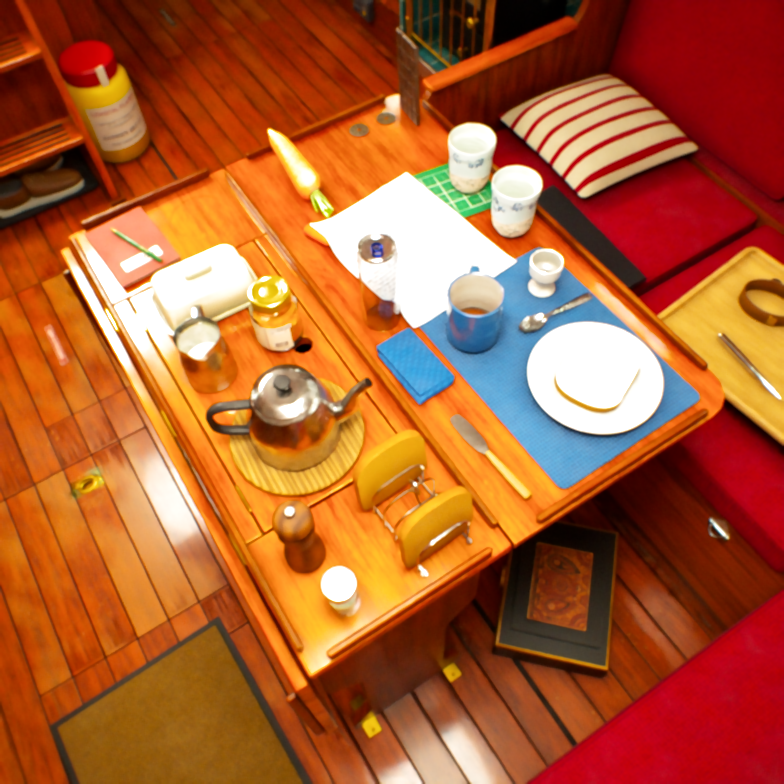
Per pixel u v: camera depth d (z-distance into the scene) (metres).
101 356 2.052
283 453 0.963
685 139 1.686
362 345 1.103
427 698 1.551
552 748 1.492
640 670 1.564
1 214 2.333
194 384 1.077
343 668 1.096
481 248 1.220
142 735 1.524
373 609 0.912
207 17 2.901
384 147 1.360
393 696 1.487
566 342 1.099
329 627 0.903
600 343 1.083
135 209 1.283
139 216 1.274
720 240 1.613
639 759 1.078
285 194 1.303
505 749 1.495
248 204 1.270
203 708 1.547
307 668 0.879
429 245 1.226
